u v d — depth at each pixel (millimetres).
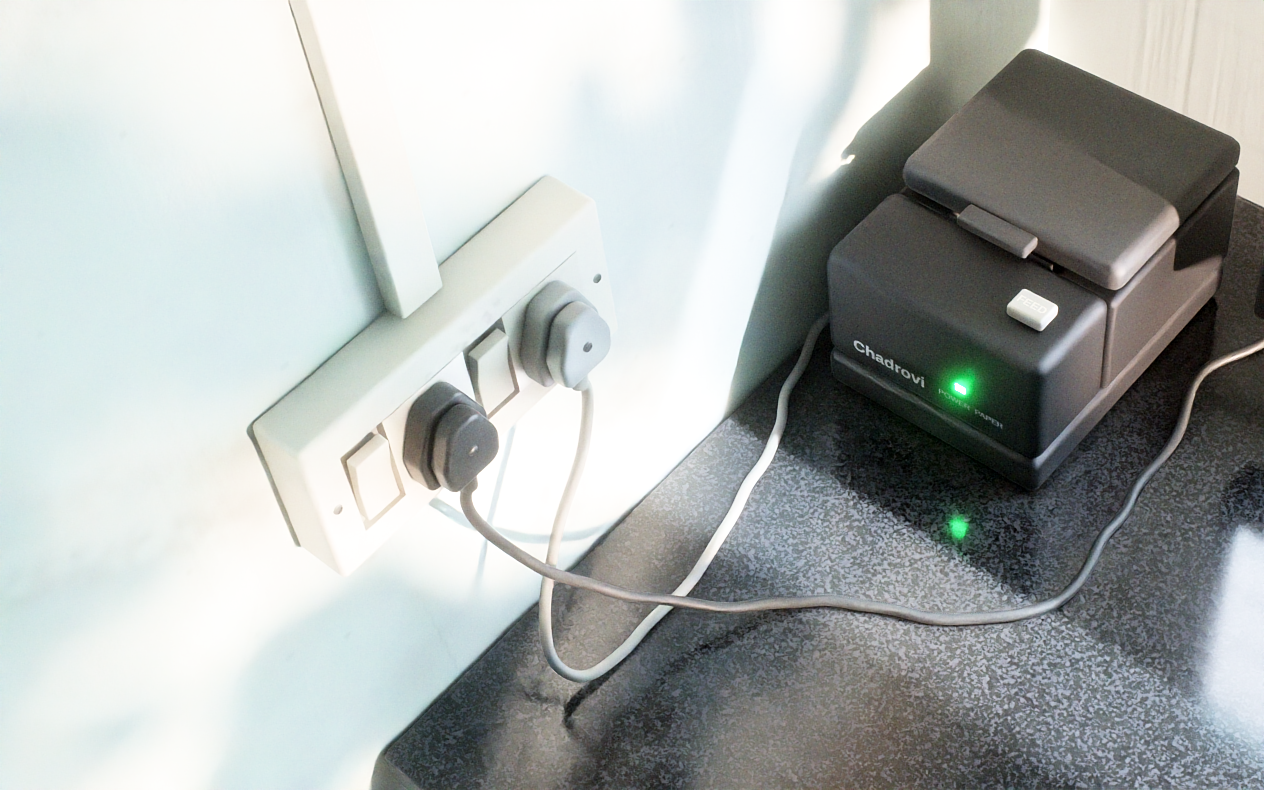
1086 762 998
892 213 1098
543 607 1013
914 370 1096
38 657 816
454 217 887
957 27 1159
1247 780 982
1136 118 1103
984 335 1038
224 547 873
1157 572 1063
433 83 834
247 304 811
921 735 1018
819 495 1119
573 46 894
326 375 858
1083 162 1087
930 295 1058
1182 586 1056
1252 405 1125
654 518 1121
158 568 846
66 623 819
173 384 800
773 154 1069
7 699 813
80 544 803
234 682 925
